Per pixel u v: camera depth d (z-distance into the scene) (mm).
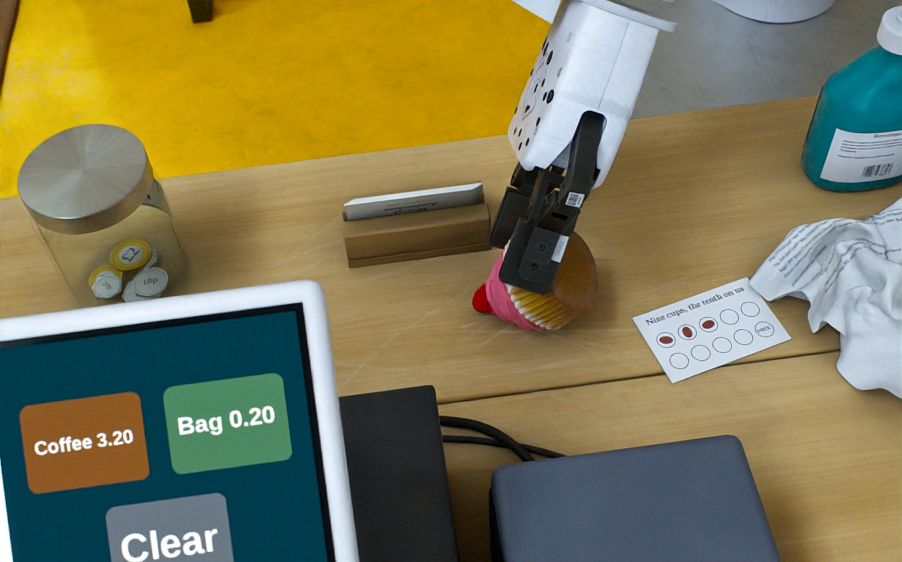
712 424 653
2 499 391
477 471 642
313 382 396
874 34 1150
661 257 733
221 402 393
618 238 745
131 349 393
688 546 500
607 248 740
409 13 2315
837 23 1164
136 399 392
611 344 692
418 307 718
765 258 728
